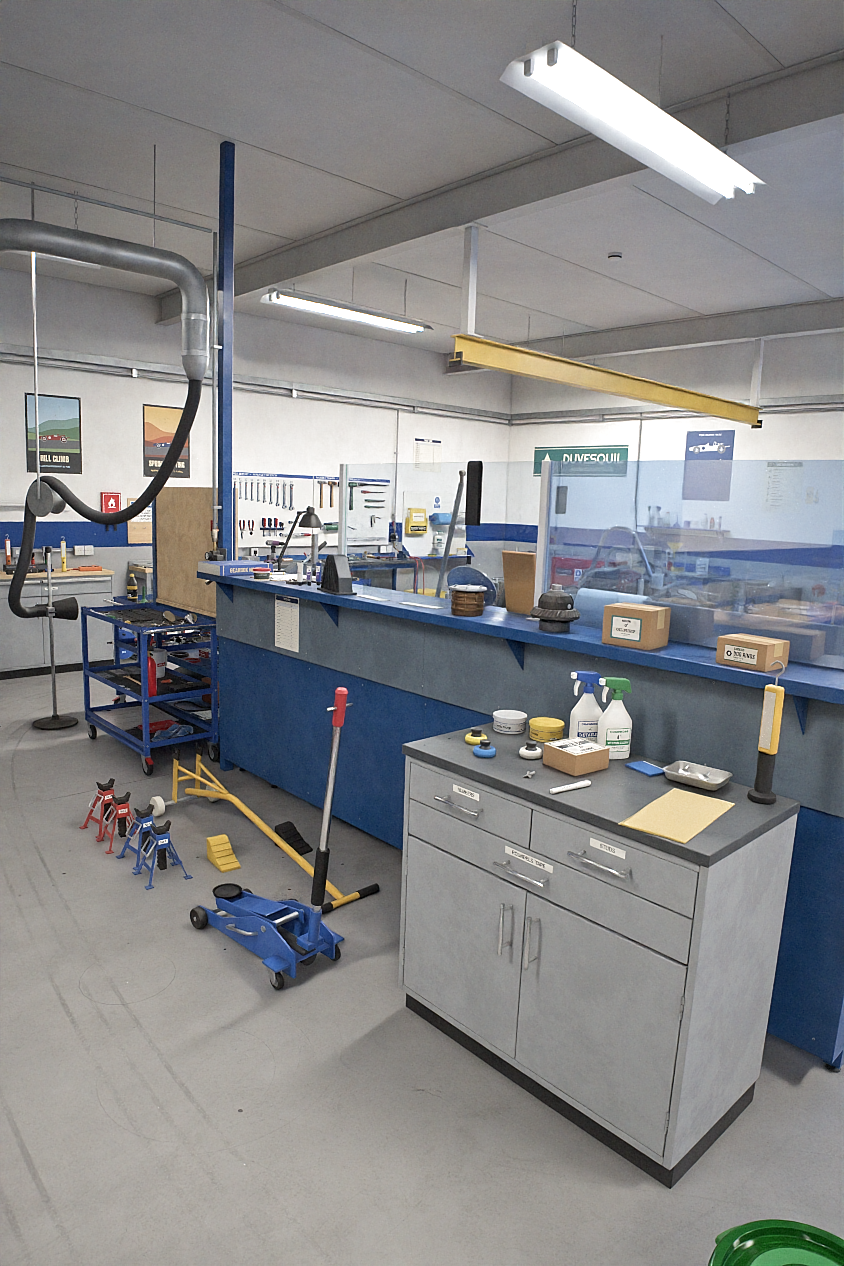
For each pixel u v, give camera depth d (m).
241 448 8.404
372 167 4.427
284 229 5.534
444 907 2.327
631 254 5.811
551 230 5.372
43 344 6.912
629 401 9.756
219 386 4.352
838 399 7.874
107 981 2.616
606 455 10.070
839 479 8.034
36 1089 2.107
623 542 10.008
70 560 7.364
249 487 8.503
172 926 2.980
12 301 6.684
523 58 2.599
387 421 9.690
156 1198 1.786
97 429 7.352
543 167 4.198
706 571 9.036
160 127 3.965
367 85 3.509
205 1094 2.129
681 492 9.359
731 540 8.958
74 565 7.396
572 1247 1.699
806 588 8.386
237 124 3.925
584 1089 1.993
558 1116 2.094
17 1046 2.273
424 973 2.422
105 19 3.004
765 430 8.552
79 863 3.452
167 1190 1.810
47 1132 1.961
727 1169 1.919
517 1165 1.927
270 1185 1.841
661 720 2.465
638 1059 1.863
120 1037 2.342
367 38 3.128
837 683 2.007
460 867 2.262
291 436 8.800
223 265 4.220
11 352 6.657
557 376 5.332
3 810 3.983
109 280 6.973
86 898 3.155
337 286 7.037
